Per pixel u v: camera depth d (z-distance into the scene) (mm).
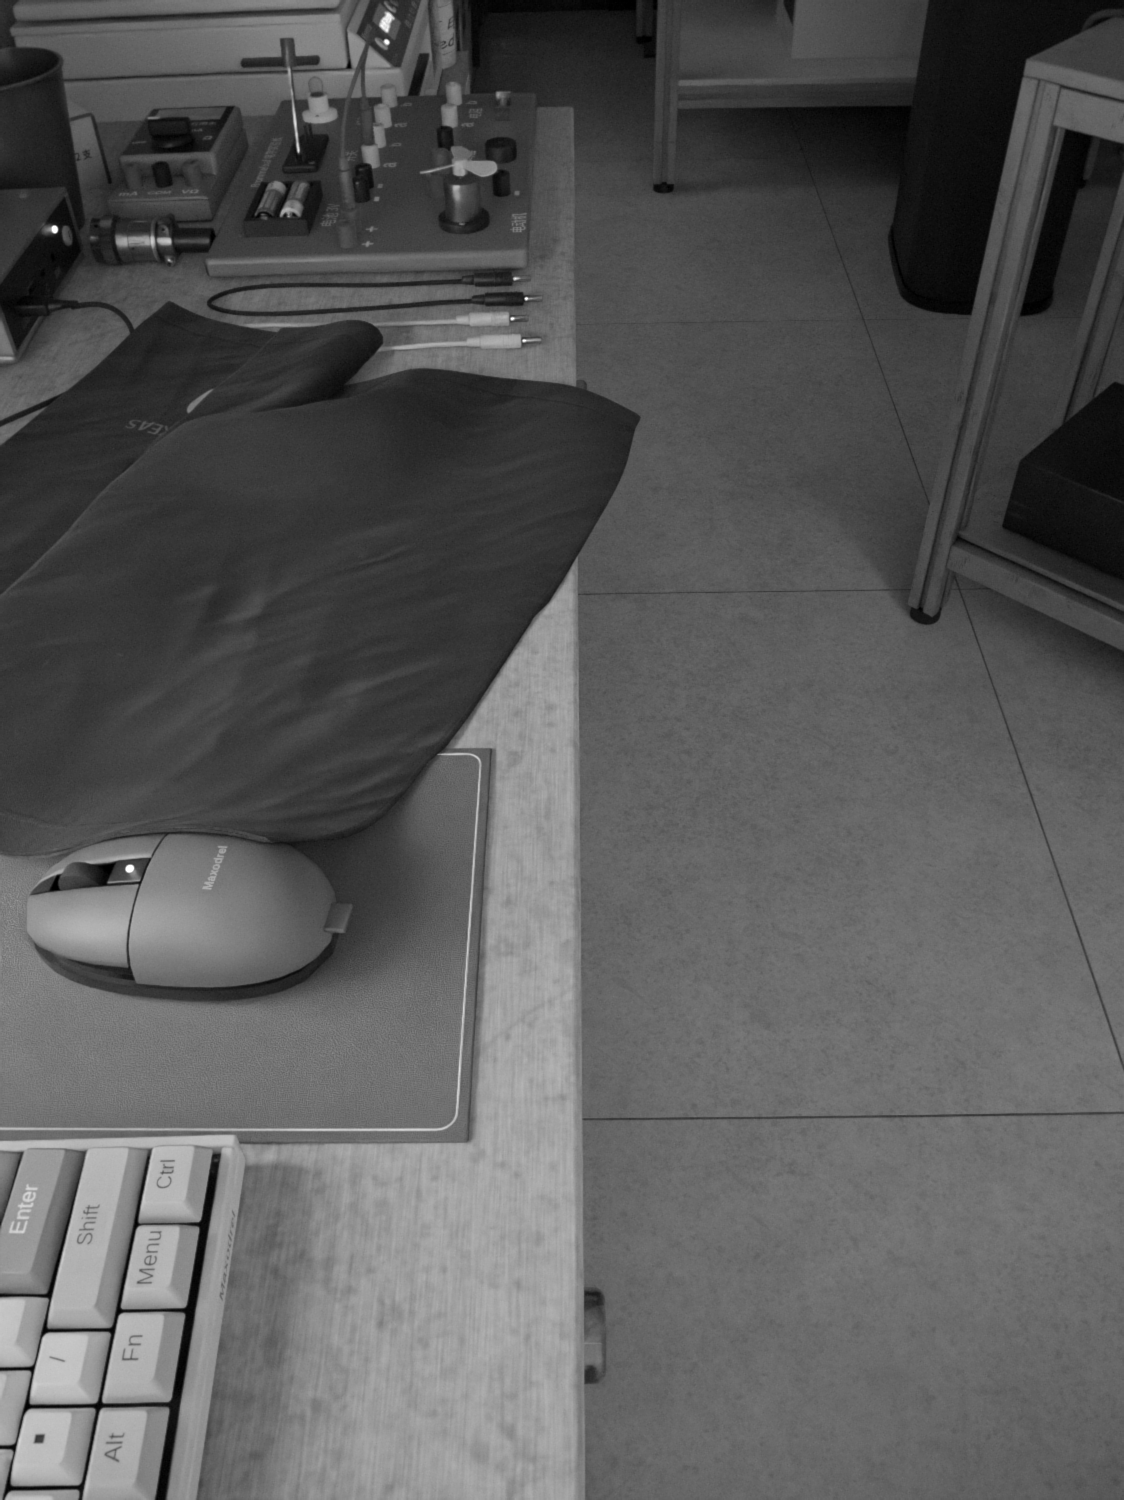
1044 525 1530
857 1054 1228
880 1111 1184
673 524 1851
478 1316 345
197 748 498
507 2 3681
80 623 539
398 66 1115
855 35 2588
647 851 1416
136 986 411
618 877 1391
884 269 2427
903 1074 1211
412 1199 370
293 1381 334
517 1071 399
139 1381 309
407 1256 358
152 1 1055
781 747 1525
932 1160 1148
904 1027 1247
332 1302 349
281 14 1067
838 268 2434
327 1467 319
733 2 2926
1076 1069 1209
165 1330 318
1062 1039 1232
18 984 424
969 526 1581
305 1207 369
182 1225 338
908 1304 1058
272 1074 398
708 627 1685
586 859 1410
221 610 561
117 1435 300
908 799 1460
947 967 1296
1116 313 1613
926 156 2167
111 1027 412
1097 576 1504
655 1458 979
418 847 463
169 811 464
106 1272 329
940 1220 1108
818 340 2233
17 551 595
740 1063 1225
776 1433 990
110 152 973
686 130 2976
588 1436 992
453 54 1454
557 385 693
